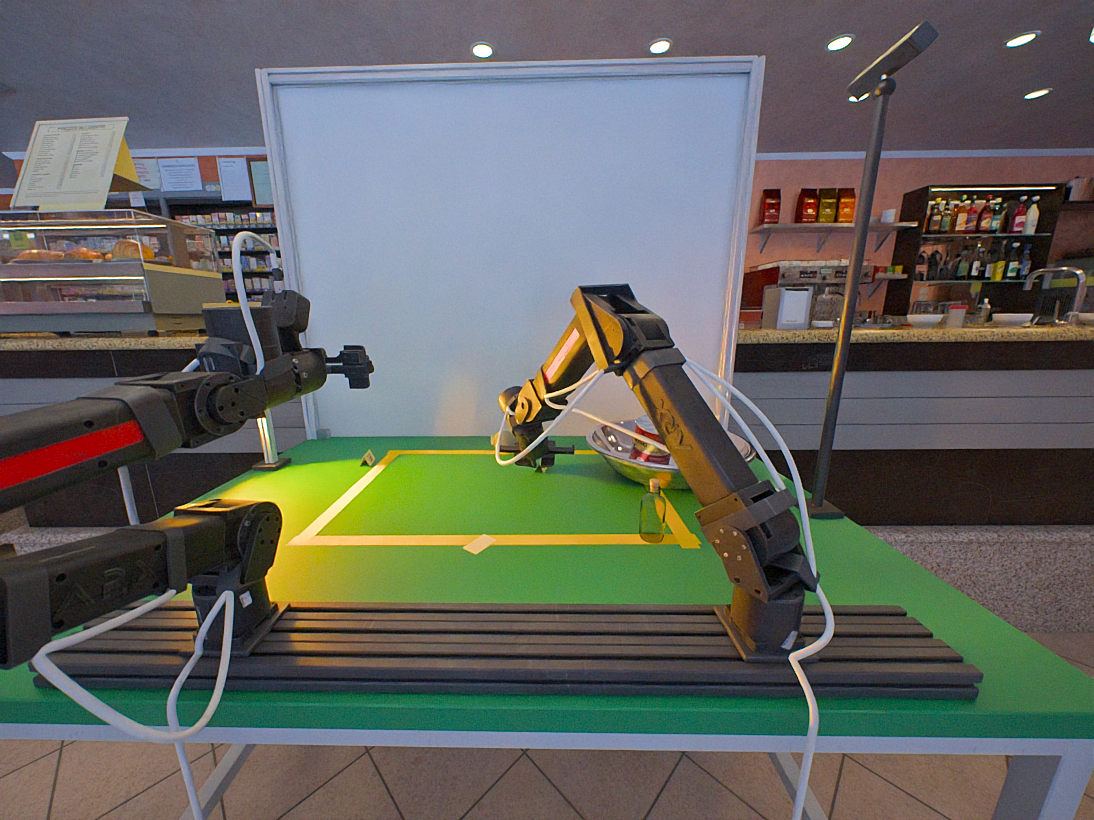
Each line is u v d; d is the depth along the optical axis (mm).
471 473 917
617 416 1180
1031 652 419
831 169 3355
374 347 1151
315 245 1092
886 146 3190
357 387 547
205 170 3154
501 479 882
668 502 764
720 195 1041
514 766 1024
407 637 411
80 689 247
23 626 234
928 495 1353
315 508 756
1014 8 1745
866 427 1289
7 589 230
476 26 1826
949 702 367
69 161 1272
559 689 376
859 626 418
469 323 1129
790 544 384
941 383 1253
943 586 522
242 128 2776
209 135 2875
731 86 986
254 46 1942
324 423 1206
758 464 953
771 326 1335
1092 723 357
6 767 1031
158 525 336
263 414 434
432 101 1008
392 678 384
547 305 1114
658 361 459
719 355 1134
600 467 945
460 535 657
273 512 431
